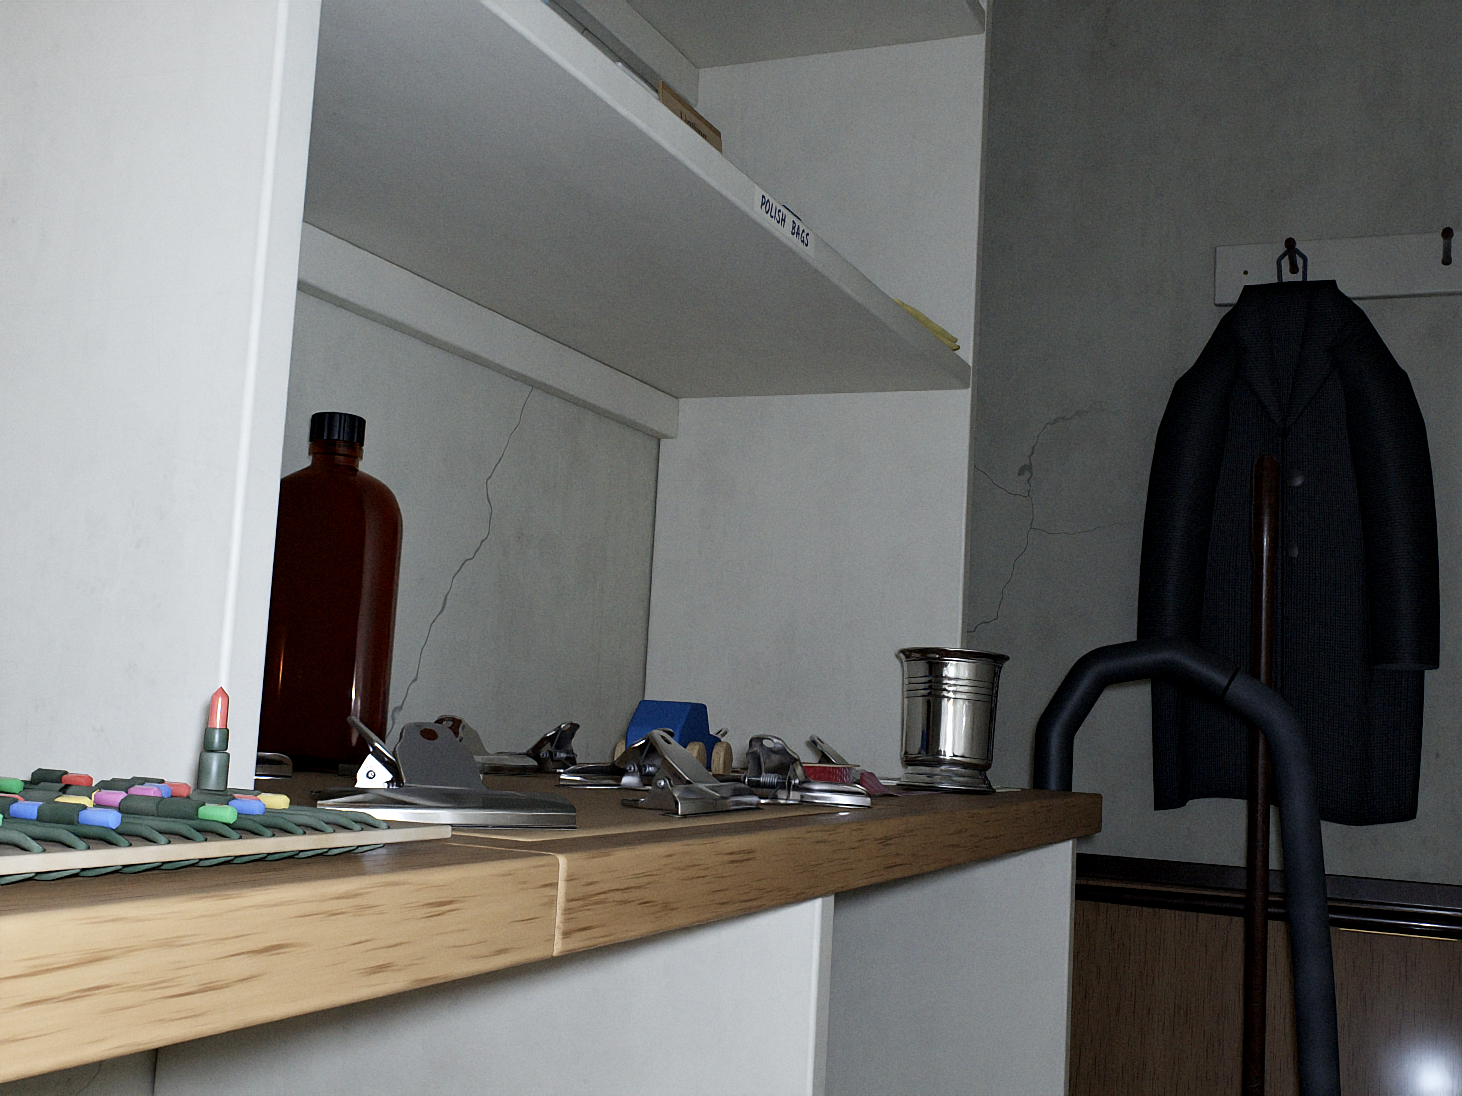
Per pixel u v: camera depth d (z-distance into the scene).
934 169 1.417
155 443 0.568
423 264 1.079
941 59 1.426
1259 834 1.640
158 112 0.586
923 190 1.418
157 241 0.579
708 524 1.463
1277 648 1.952
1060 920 1.296
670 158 0.847
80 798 0.407
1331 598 1.931
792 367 1.331
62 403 0.588
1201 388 1.996
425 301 1.112
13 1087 0.821
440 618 1.171
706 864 0.594
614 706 1.422
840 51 1.467
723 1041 0.774
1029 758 2.144
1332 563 1.933
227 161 0.570
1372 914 1.908
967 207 1.400
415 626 1.142
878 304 1.148
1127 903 2.025
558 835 0.565
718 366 1.343
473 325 1.168
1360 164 2.065
